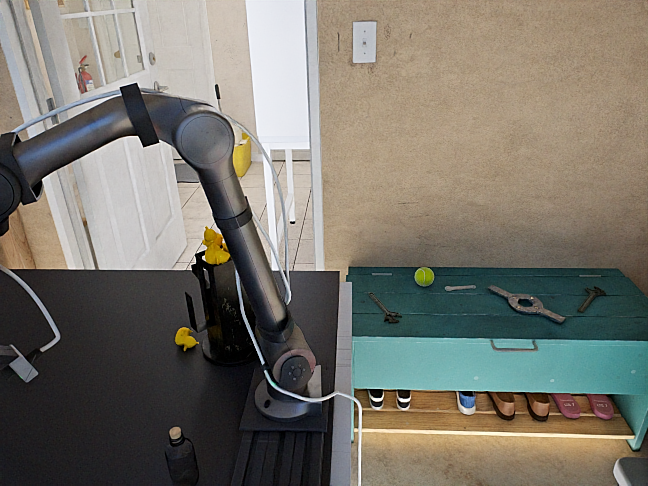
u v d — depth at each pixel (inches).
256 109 86.69
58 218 70.93
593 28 56.09
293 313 43.15
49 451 30.69
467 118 61.41
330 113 62.06
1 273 50.61
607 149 62.18
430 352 58.96
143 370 37.08
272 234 98.37
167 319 42.80
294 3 78.74
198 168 22.18
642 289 70.95
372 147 63.73
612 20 55.62
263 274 26.39
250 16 79.95
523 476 61.42
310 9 56.78
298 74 83.63
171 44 162.62
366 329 58.45
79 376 36.66
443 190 65.84
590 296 63.08
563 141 62.04
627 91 58.94
